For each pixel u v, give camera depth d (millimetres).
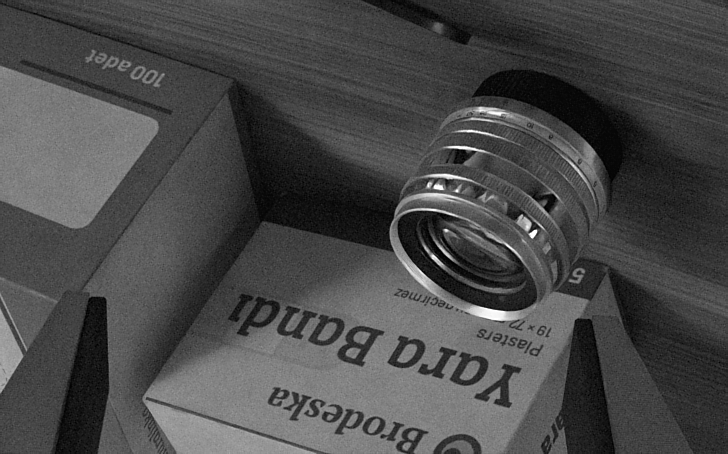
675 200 471
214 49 514
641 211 482
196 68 525
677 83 431
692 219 474
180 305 546
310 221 551
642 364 201
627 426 191
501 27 445
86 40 535
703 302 504
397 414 500
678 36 416
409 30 464
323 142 529
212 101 518
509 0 434
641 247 496
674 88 433
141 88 523
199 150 518
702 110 435
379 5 430
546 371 495
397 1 451
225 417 515
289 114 525
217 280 563
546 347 500
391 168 524
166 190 509
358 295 529
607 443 190
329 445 500
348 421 503
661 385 553
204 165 525
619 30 424
